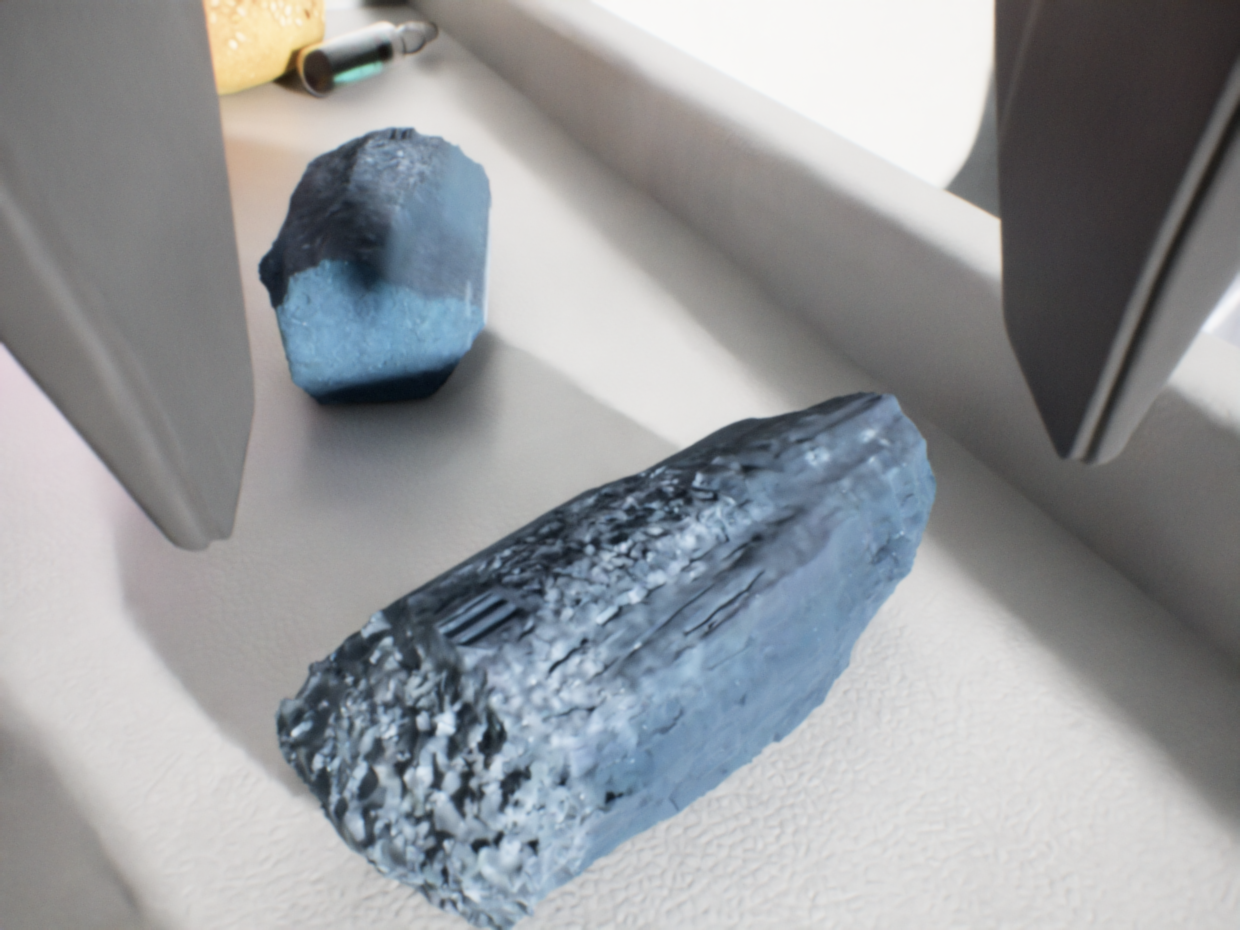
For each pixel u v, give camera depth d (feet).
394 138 0.513
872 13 1.579
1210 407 0.327
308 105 0.768
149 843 0.269
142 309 0.168
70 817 0.275
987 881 0.267
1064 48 0.186
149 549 0.362
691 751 0.248
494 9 0.823
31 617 0.334
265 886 0.261
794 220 0.504
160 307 0.174
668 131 0.602
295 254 0.408
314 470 0.402
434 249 0.443
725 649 0.252
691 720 0.245
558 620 0.245
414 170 0.477
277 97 0.782
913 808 0.284
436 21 0.969
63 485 0.391
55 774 0.286
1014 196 0.211
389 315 0.410
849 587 0.284
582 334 0.496
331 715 0.251
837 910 0.259
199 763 0.290
